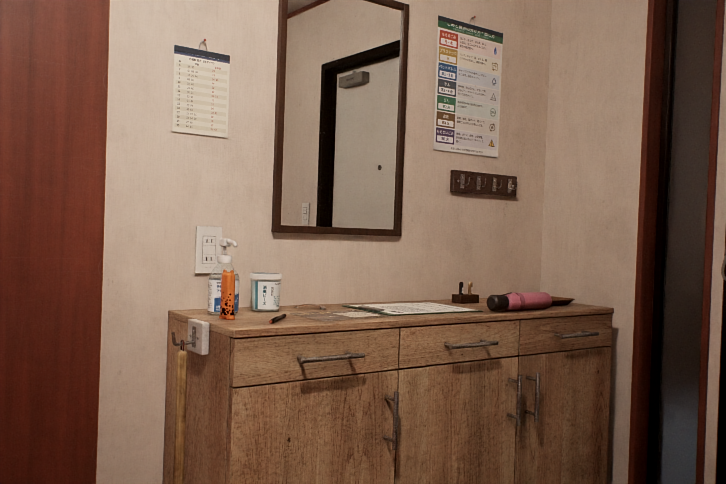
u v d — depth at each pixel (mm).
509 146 2433
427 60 2200
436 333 1764
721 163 2038
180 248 1746
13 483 1504
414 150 2182
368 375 1642
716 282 2043
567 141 2471
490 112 2366
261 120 1866
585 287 2400
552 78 2529
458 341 1810
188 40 1740
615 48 2324
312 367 1550
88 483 1595
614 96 2323
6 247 1480
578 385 2109
